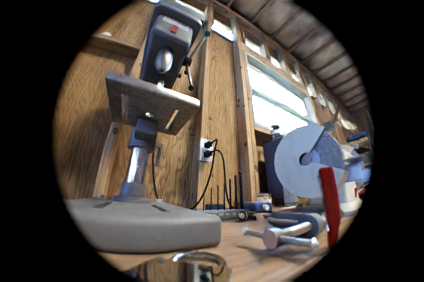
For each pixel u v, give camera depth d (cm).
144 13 95.3
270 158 89.8
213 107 98.5
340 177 23.8
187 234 13.2
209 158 68.1
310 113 179.6
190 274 6.2
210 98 99.9
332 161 26.7
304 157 31.9
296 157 33.0
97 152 56.1
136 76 67.0
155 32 32.4
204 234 14.0
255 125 101.8
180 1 122.6
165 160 70.3
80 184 49.1
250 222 29.8
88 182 50.9
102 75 66.5
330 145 27.7
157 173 66.4
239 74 118.0
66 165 48.0
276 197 79.8
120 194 29.5
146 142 34.4
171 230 12.6
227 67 123.0
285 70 179.3
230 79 119.2
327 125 28.7
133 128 35.3
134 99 24.7
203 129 77.2
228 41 140.9
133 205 22.2
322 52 204.9
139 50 73.4
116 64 72.2
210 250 13.4
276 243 11.6
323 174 12.1
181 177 71.6
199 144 70.6
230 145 95.2
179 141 77.4
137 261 9.5
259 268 9.4
